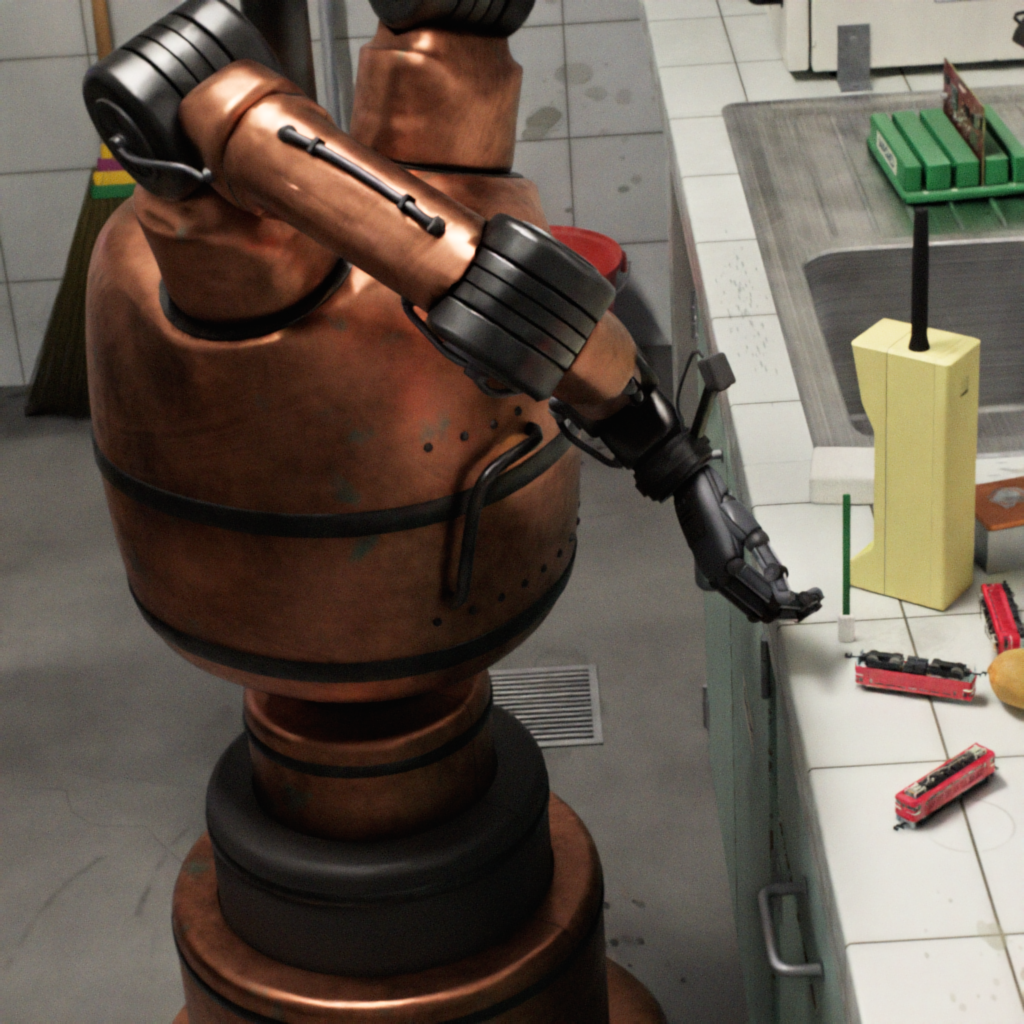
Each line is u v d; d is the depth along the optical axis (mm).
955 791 1708
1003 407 2678
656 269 4381
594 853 2278
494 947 2161
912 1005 1533
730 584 1852
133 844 3189
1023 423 2647
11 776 3346
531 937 2170
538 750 2235
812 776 1758
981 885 1635
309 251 1803
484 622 1970
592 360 1627
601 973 2274
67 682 3552
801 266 2567
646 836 3137
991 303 2630
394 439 1855
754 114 2989
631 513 3899
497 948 2159
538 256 1551
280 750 2110
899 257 2607
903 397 1878
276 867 2111
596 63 4202
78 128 4239
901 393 1878
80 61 4184
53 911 3073
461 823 2137
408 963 2134
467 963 2143
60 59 4181
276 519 1882
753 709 2340
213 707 3469
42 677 3568
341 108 4231
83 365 4267
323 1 4000
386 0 1989
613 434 1871
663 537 3824
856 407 2677
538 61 4198
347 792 2101
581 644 3559
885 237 2623
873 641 1912
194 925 2214
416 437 1860
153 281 1885
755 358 2381
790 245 2618
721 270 2576
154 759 3361
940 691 1824
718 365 1819
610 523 3874
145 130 1697
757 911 2448
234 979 2148
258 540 1901
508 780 2190
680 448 1853
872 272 2614
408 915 2111
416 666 1959
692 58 3199
